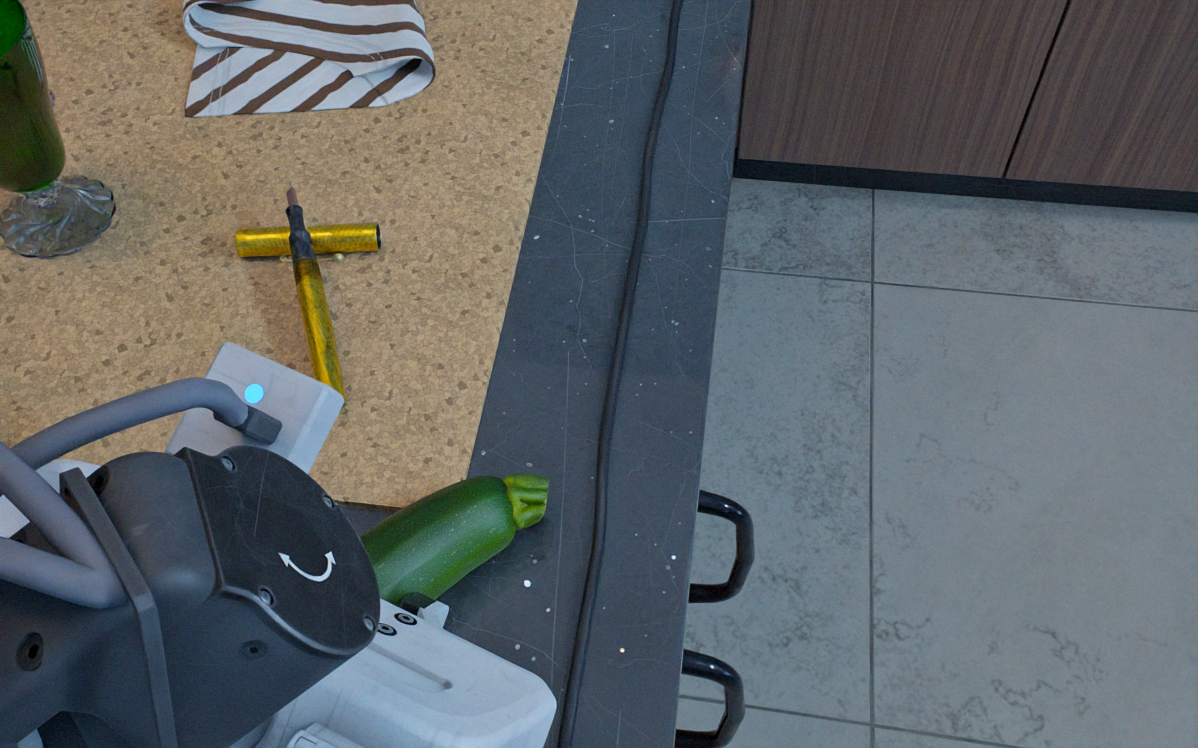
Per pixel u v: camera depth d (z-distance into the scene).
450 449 0.531
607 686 0.469
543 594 0.493
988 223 1.658
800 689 1.281
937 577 1.351
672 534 0.507
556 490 0.522
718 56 0.686
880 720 1.259
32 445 0.281
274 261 0.600
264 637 0.260
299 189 0.629
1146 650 1.297
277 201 0.624
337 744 0.337
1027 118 1.486
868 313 1.574
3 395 0.557
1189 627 1.311
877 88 1.481
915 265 1.619
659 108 0.655
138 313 0.583
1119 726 1.251
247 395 0.333
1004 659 1.294
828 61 1.459
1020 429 1.462
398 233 0.609
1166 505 1.397
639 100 0.667
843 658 1.299
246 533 0.269
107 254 0.606
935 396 1.494
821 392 1.503
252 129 0.657
